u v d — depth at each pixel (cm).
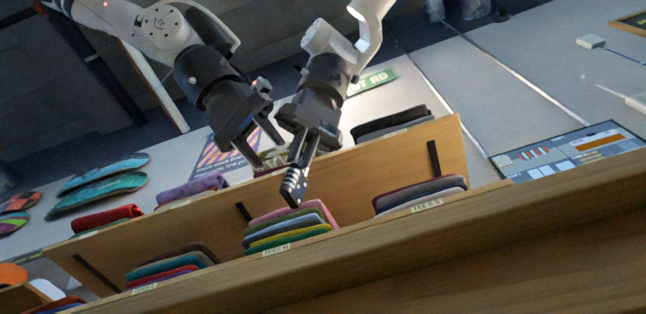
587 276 24.4
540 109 151.0
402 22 308.2
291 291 30.2
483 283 26.5
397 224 28.8
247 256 89.0
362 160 113.8
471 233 27.4
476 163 138.6
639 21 176.7
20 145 383.4
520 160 115.8
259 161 56.9
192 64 54.4
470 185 130.6
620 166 25.7
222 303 30.6
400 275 29.5
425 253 28.5
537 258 26.6
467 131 152.6
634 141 106.0
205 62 54.6
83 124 373.6
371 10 62.9
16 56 330.5
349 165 114.6
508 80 177.5
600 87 145.8
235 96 53.9
